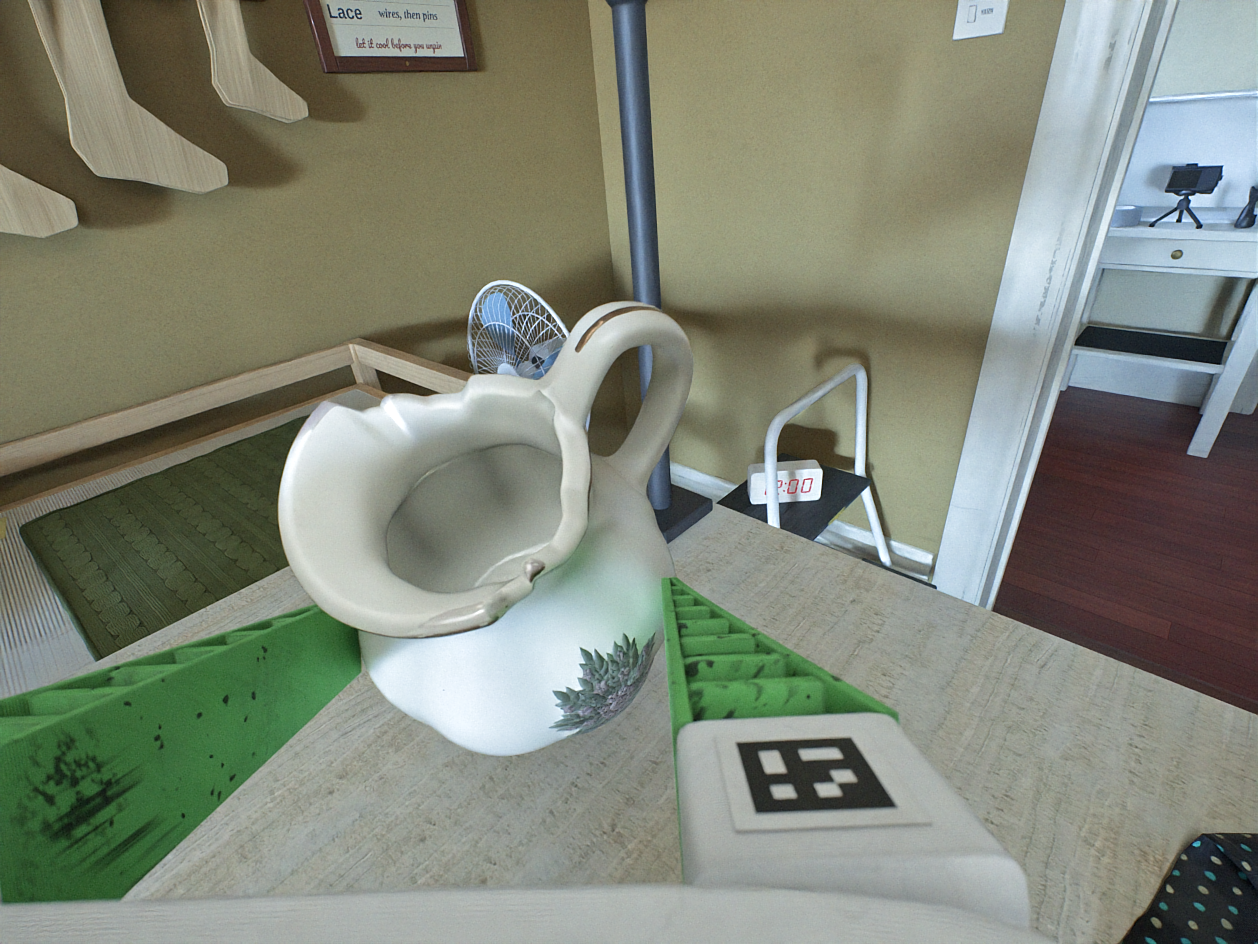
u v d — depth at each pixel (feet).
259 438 3.322
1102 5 2.813
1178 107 6.868
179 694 0.316
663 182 4.883
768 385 5.043
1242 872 0.777
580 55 4.733
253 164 3.399
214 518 2.606
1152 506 6.242
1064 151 3.123
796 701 0.246
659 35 4.371
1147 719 0.980
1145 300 7.946
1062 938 0.739
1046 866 0.808
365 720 1.104
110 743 0.275
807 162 4.054
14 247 2.821
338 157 3.702
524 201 4.753
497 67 4.270
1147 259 6.557
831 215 4.097
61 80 2.648
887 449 4.563
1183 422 7.680
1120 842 0.826
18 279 2.861
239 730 0.358
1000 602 5.252
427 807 0.950
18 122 2.717
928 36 3.328
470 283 4.619
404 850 0.895
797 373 4.806
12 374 2.941
